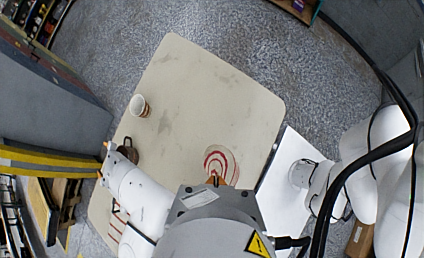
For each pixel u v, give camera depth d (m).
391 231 0.055
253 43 1.523
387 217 0.063
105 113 1.473
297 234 0.681
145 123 0.741
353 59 1.329
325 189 0.371
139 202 0.242
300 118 1.341
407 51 0.629
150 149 0.716
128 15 1.855
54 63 1.167
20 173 0.573
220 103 0.704
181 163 0.686
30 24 1.659
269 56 1.478
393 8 0.569
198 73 0.742
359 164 0.068
